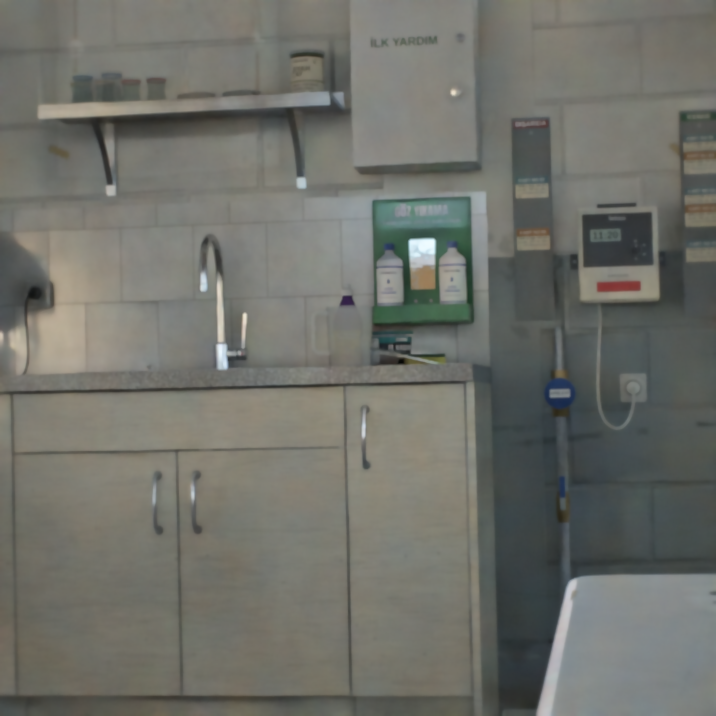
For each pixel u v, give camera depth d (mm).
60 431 4118
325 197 4613
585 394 4501
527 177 4500
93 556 4099
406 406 4001
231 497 4055
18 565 4125
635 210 4378
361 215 4586
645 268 4371
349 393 4021
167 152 4678
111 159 4693
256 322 4620
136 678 4076
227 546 4053
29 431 4129
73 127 4717
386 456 4005
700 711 293
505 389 4528
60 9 4731
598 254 4387
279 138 4635
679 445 4463
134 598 4082
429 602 3982
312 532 4025
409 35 4436
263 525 4042
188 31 4677
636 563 4474
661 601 456
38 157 4729
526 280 4504
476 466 3982
